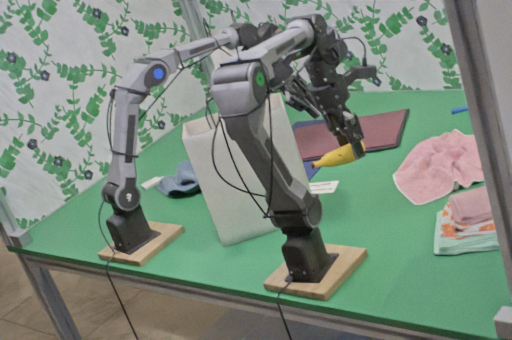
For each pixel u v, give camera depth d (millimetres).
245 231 1844
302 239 1570
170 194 2186
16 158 2259
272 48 1503
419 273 1534
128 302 3626
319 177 2023
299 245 1557
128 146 1899
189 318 3360
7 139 2237
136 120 1901
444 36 2179
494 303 1389
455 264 1524
